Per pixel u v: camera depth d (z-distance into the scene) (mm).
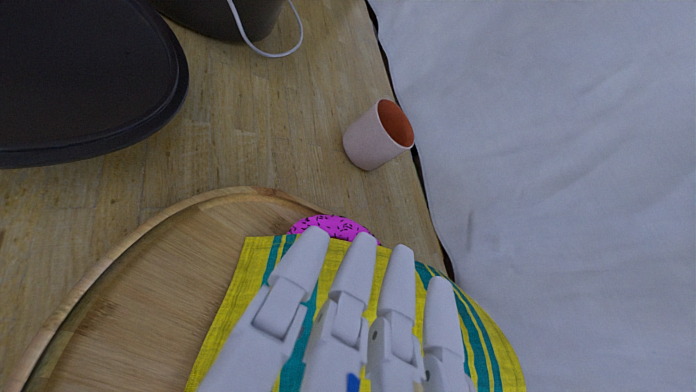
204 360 139
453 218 387
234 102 241
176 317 150
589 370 268
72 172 147
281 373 143
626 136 251
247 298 162
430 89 453
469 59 394
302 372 149
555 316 281
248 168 225
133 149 171
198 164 197
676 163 221
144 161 173
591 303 261
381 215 331
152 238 155
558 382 293
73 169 148
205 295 163
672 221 228
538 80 325
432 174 441
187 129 201
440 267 382
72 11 157
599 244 270
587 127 278
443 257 945
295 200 224
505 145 347
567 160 285
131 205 160
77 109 139
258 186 205
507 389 162
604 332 250
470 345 167
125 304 137
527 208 309
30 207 131
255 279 170
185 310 154
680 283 223
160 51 177
